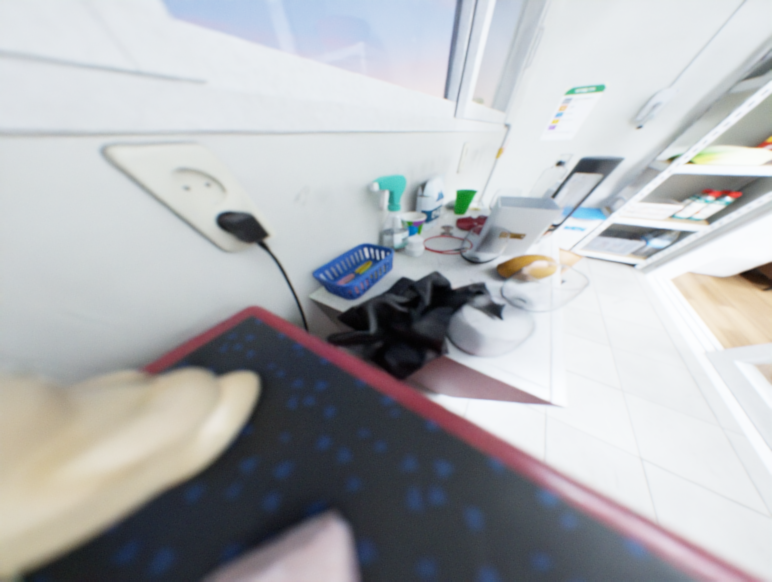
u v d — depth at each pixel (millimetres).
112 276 156
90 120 117
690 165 959
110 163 132
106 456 63
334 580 65
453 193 885
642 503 546
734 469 593
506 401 318
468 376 294
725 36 816
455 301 292
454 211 708
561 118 1206
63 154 117
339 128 257
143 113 131
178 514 90
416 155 458
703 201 1082
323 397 130
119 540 85
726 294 1204
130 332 182
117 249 152
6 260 118
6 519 51
